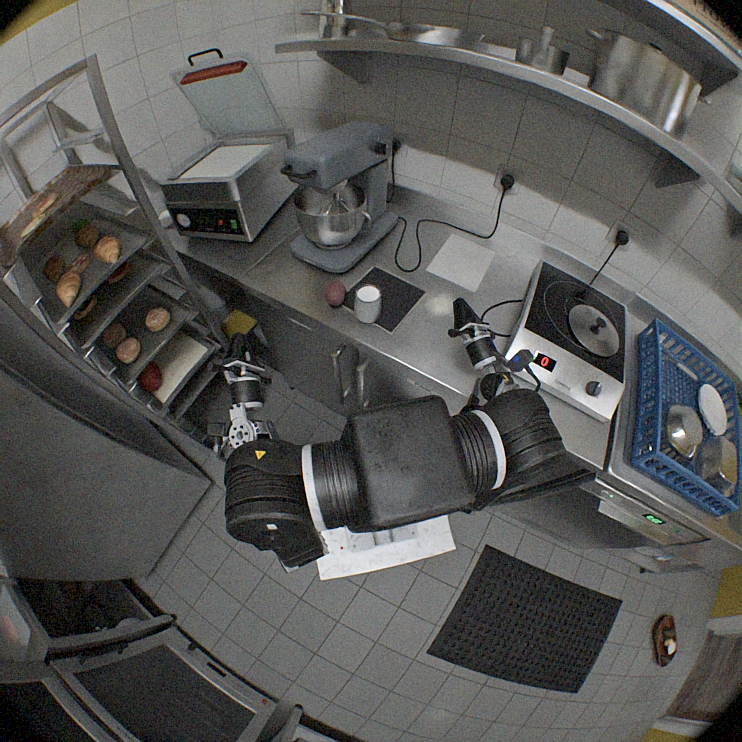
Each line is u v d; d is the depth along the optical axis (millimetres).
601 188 646
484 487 310
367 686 929
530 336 684
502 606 1105
